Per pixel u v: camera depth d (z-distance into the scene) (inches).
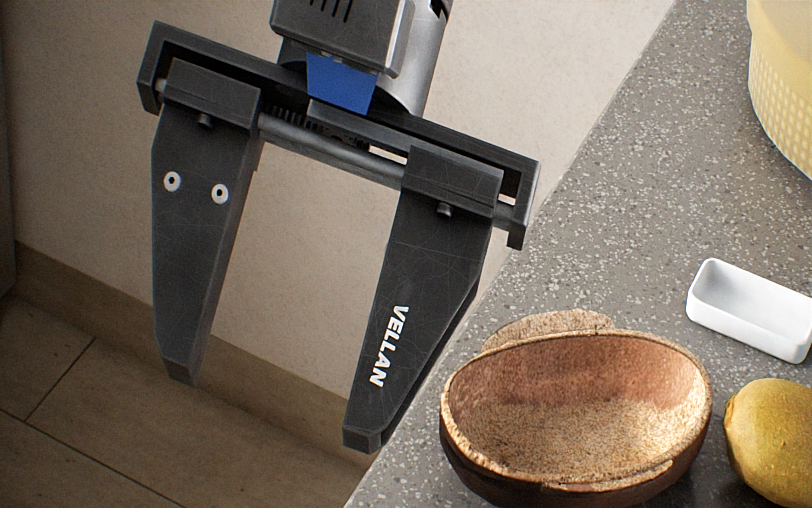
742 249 38.29
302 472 86.19
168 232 25.61
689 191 39.53
